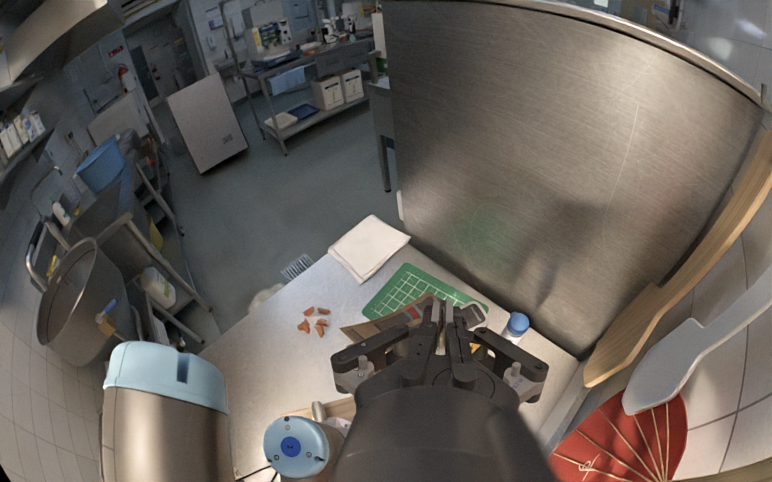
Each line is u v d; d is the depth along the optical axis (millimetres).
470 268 658
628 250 329
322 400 497
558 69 273
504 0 257
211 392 87
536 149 364
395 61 448
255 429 444
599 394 337
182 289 1335
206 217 2066
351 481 62
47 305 451
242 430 438
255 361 552
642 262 317
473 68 356
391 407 91
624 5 4092
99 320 472
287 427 288
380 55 1401
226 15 2967
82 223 931
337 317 629
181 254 1526
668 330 245
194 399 76
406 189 663
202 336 1339
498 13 277
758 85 130
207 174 2551
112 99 2113
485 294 675
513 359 146
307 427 290
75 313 430
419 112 486
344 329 253
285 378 528
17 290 323
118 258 870
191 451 61
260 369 540
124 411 52
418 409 86
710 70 135
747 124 127
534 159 376
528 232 463
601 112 265
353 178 2236
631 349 241
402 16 374
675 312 250
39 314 385
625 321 321
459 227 600
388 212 1943
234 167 2566
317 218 1950
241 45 3445
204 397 81
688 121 187
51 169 604
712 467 53
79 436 321
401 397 94
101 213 1032
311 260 1700
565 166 344
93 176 960
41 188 695
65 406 344
